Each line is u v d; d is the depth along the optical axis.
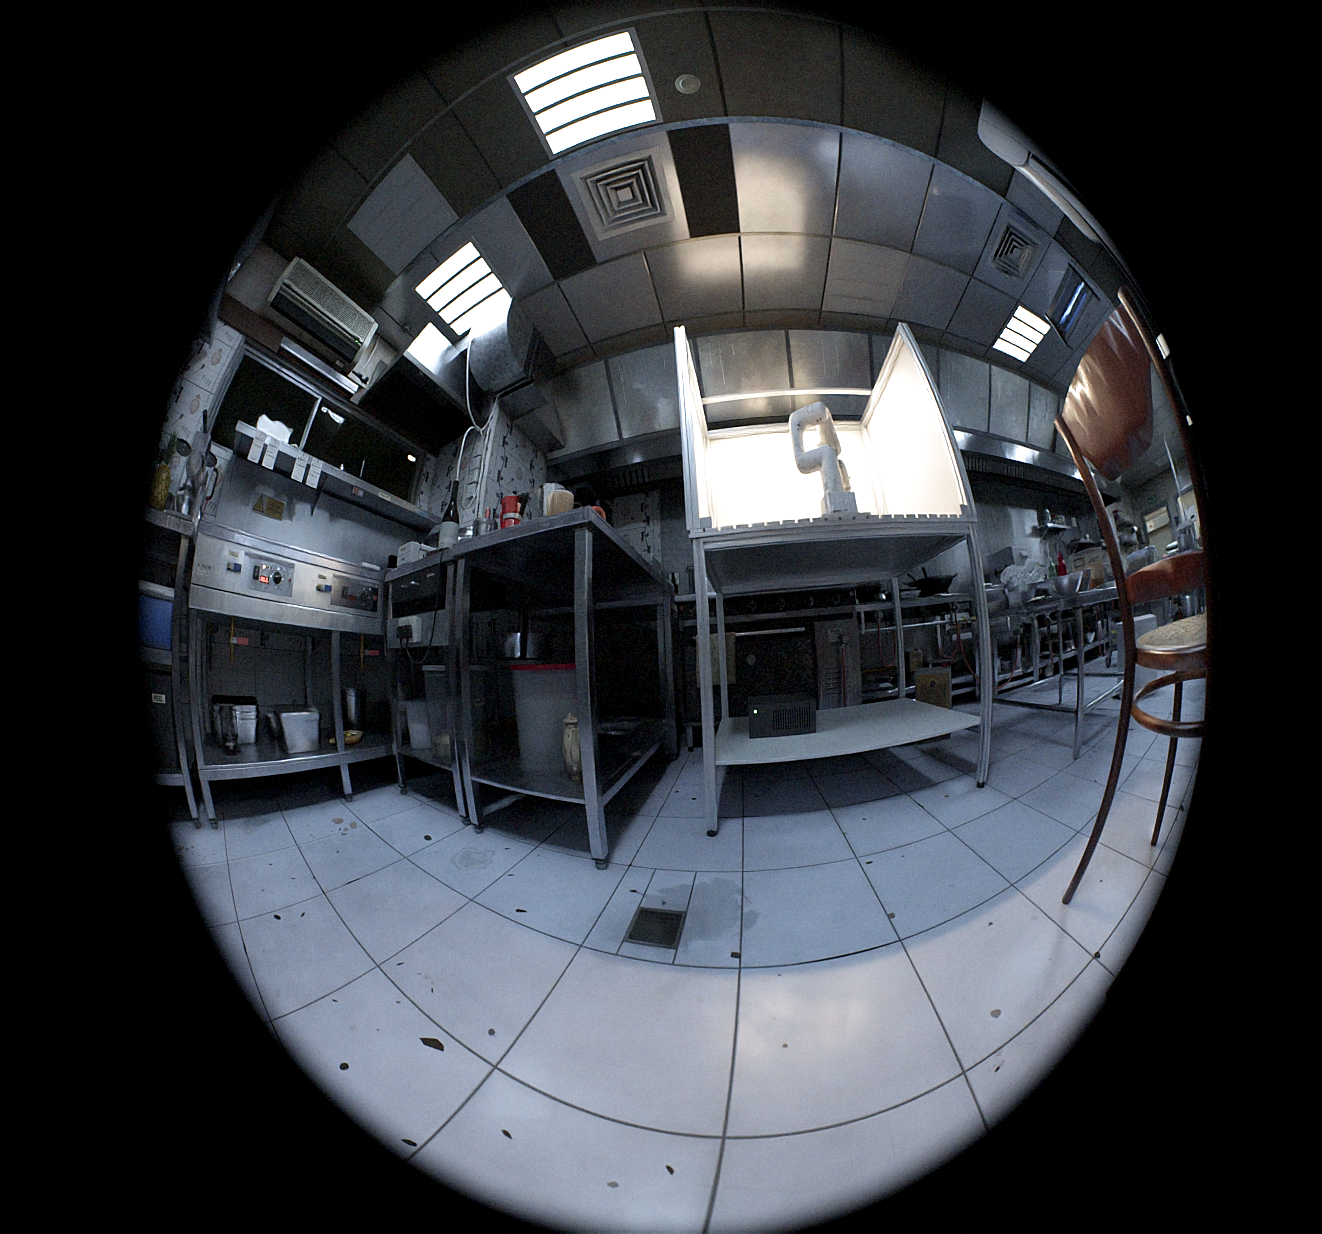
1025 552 1.764
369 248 0.523
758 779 1.412
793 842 0.839
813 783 1.256
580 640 0.833
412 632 0.965
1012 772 0.701
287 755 0.503
